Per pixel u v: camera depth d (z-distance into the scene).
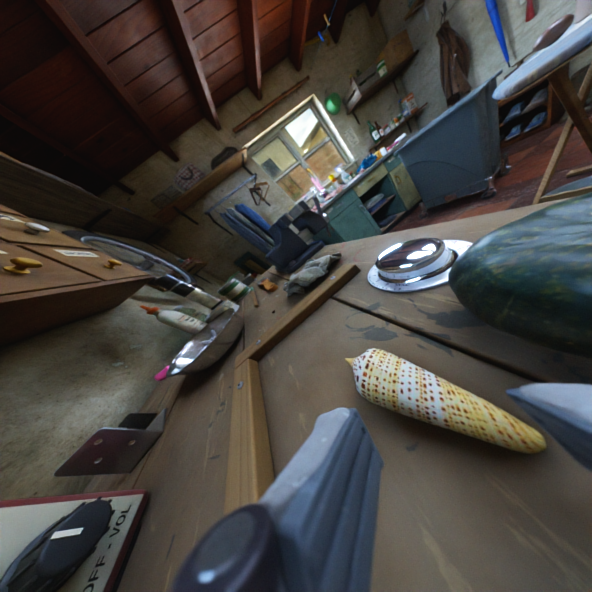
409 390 0.054
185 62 1.057
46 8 0.651
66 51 0.781
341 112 1.798
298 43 1.376
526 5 1.238
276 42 1.340
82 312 0.356
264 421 0.098
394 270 0.111
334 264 0.233
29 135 0.900
